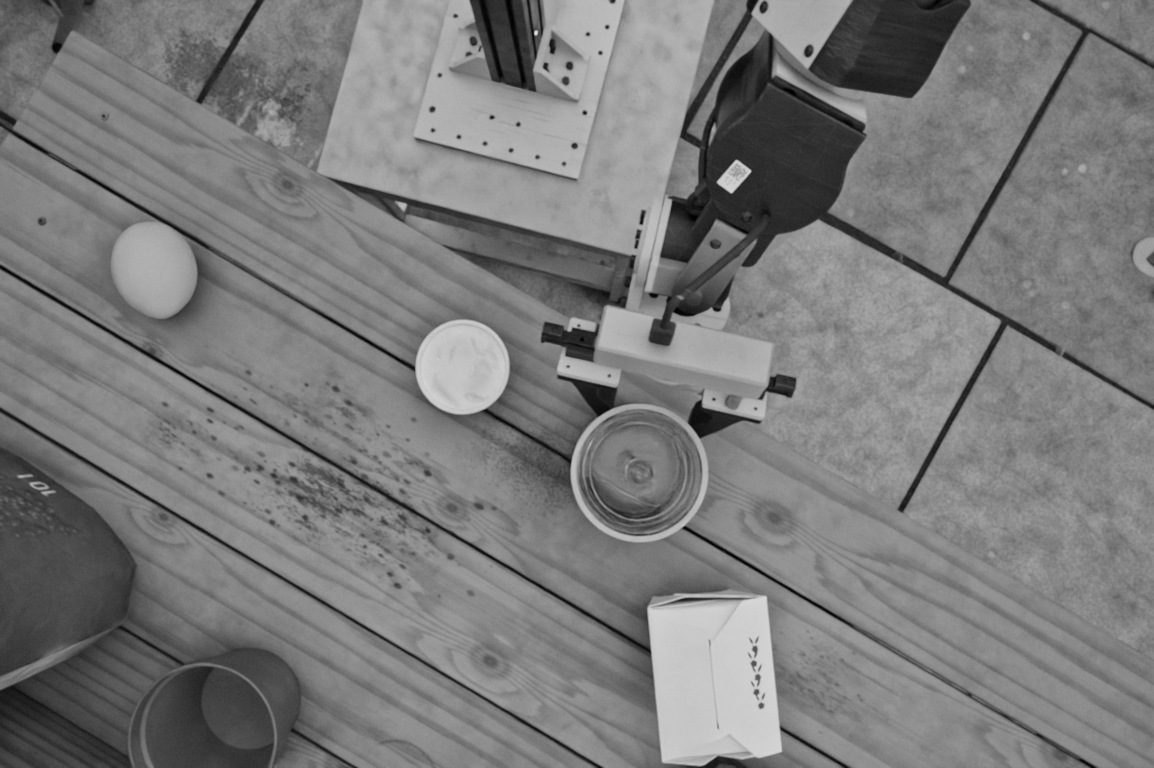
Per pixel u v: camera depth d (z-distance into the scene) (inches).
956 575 29.28
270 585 29.34
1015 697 29.13
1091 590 62.78
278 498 29.44
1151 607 62.74
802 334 63.52
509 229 46.76
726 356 17.77
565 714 29.17
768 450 29.44
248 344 29.63
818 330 63.53
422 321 29.62
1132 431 63.20
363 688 29.21
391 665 29.24
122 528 29.42
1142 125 63.97
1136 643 62.66
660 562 29.34
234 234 29.74
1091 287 63.57
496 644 29.26
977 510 63.05
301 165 29.82
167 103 29.90
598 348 17.78
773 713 24.96
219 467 29.48
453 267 29.68
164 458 29.50
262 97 64.24
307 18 64.43
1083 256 63.66
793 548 29.32
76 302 29.70
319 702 29.20
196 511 29.44
